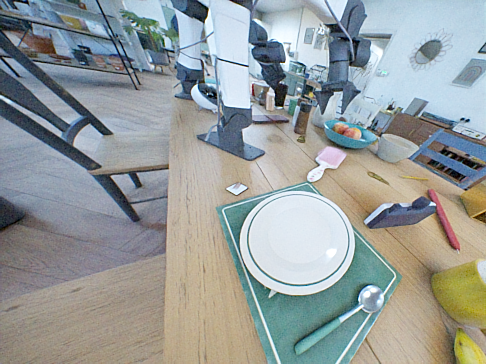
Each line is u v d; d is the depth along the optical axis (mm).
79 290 318
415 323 203
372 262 253
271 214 270
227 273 196
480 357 168
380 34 2876
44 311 287
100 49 2857
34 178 861
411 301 224
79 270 612
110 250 686
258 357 148
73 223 734
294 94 4859
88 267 625
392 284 232
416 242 320
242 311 171
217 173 340
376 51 3668
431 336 195
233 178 340
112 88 2102
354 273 231
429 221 389
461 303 203
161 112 1884
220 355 143
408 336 190
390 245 297
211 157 381
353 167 531
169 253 198
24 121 407
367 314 194
